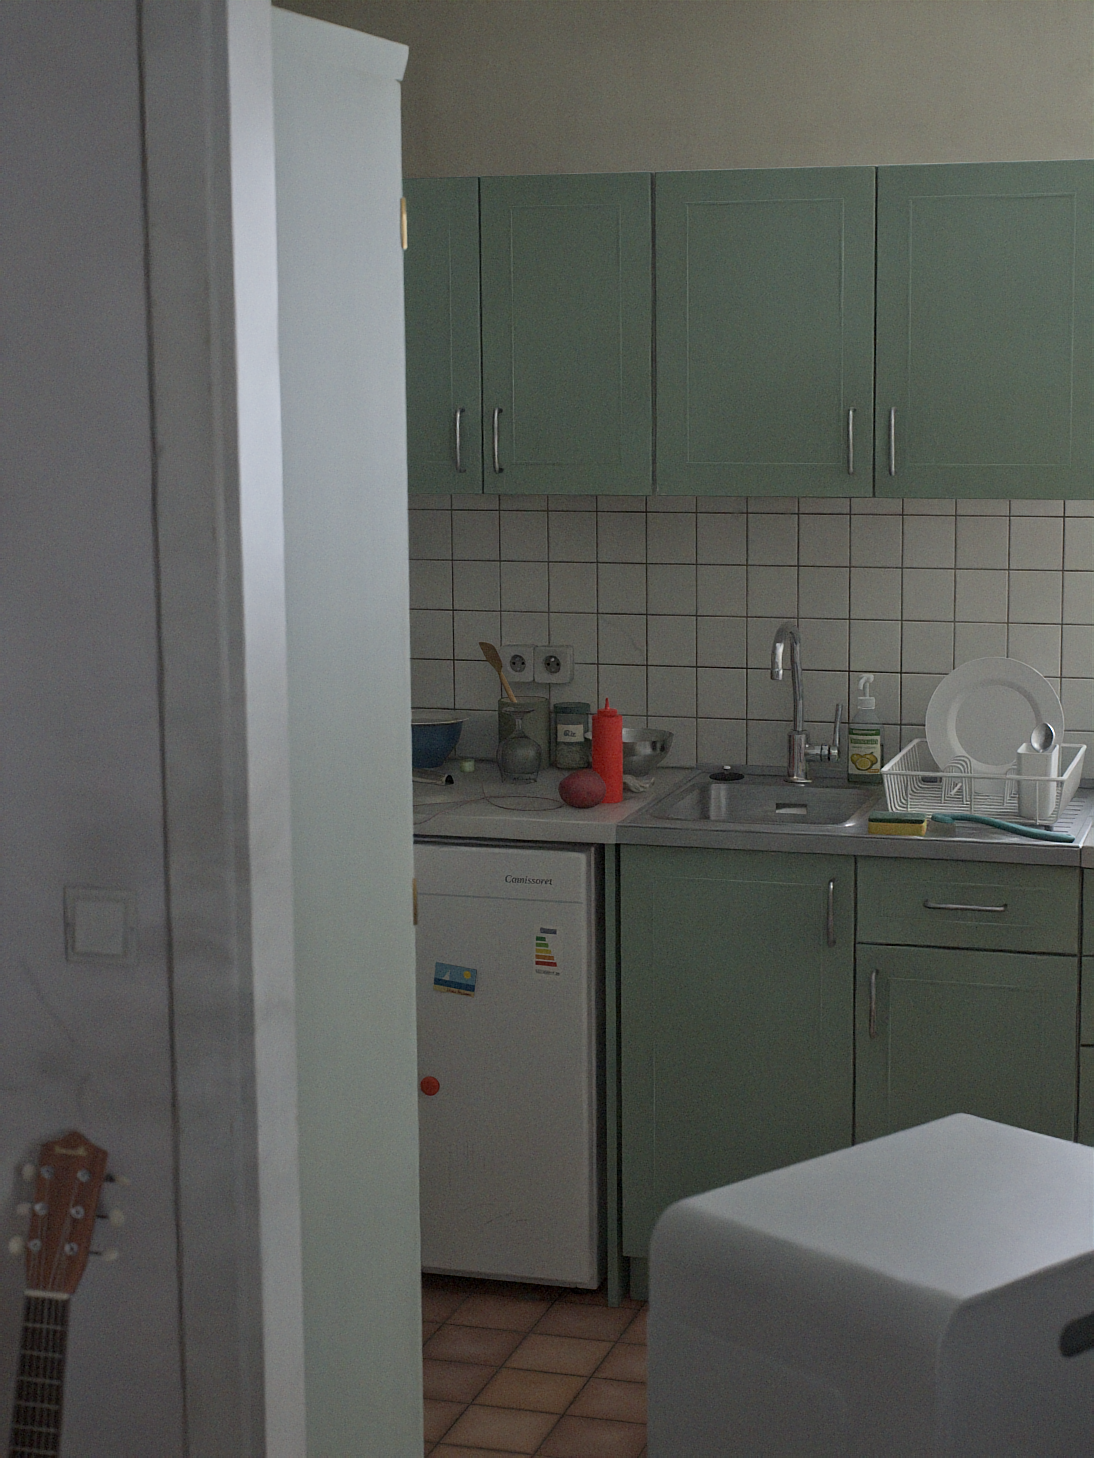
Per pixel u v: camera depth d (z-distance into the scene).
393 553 3.169
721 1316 2.546
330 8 5.114
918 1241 2.511
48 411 2.659
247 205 2.597
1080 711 4.874
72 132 2.607
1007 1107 4.438
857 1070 4.507
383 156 3.091
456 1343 4.564
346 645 3.031
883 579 4.948
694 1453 2.590
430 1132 4.743
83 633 2.684
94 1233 2.783
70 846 2.724
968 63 4.772
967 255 4.498
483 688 5.217
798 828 4.516
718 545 5.032
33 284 2.643
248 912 2.670
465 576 5.194
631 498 5.070
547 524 5.128
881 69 4.819
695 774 5.041
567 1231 4.691
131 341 2.621
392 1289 3.256
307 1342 2.990
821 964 4.498
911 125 4.818
